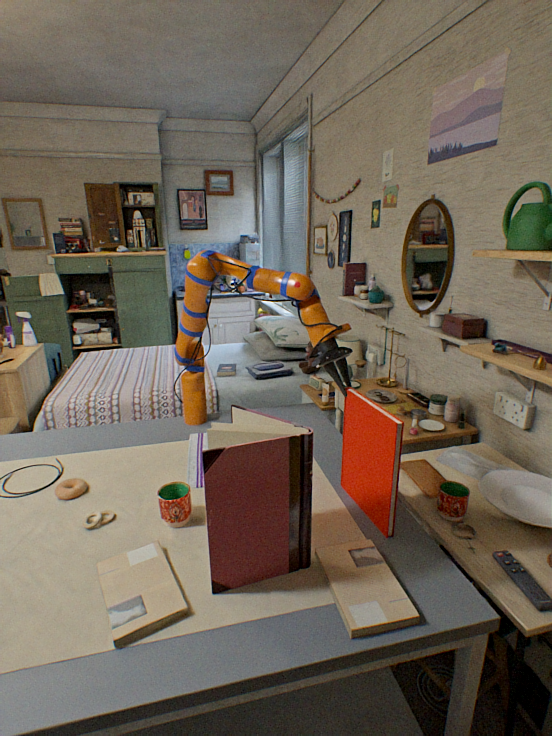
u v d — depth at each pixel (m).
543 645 1.345
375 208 2.367
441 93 1.753
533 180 1.365
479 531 1.157
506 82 1.433
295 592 0.867
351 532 1.039
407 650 0.771
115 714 0.658
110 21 2.484
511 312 1.500
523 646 0.985
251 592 0.869
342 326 1.110
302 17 2.471
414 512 1.257
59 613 0.827
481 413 1.692
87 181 4.319
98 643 0.765
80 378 2.872
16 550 0.996
